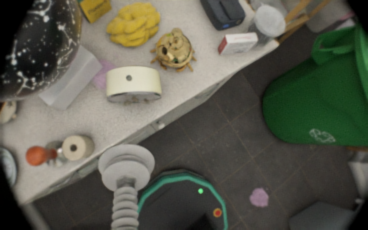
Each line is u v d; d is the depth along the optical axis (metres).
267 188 1.280
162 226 0.894
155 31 0.402
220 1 0.406
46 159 0.277
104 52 0.386
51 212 1.012
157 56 0.380
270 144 1.338
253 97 1.373
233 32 0.449
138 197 1.126
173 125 1.236
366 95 0.541
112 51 0.389
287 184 1.312
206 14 0.444
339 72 0.670
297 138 1.132
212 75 0.420
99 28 0.392
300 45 1.542
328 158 1.413
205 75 0.417
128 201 0.101
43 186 0.322
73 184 1.068
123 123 0.370
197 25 0.435
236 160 1.273
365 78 0.532
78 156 0.302
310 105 0.874
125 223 0.090
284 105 1.088
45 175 0.326
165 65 0.405
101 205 1.079
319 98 0.807
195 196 0.947
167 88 0.397
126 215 0.094
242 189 1.248
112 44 0.391
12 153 0.318
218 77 0.422
